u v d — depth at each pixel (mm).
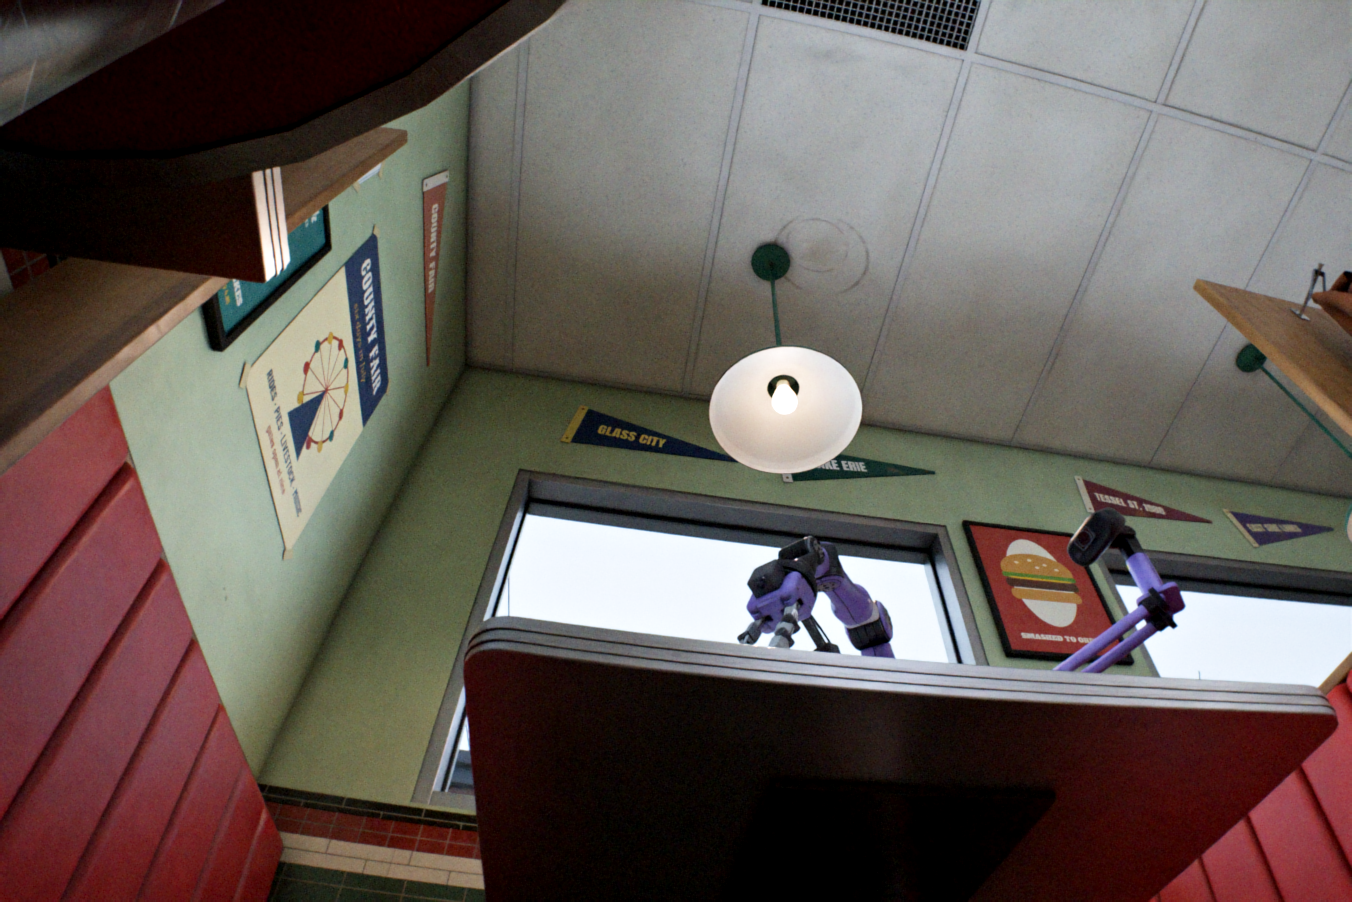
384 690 1572
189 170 168
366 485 1804
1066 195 2330
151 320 662
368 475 1809
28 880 592
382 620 1716
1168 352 2662
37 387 555
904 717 541
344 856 1275
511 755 560
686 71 2104
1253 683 588
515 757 561
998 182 2306
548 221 2344
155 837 813
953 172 2287
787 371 1795
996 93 2152
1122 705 547
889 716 539
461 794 1432
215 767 974
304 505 1455
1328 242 2421
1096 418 2819
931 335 2607
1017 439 2860
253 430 1216
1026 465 2796
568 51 2060
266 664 1355
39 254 697
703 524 2333
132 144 166
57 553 646
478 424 2378
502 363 2625
